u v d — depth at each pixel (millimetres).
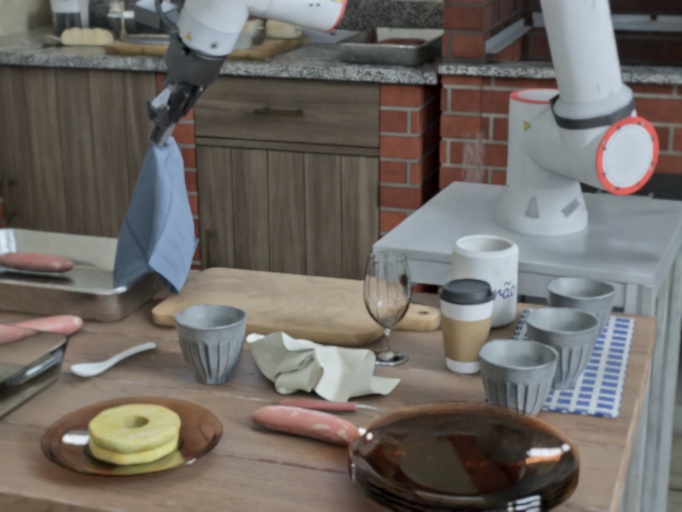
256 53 3111
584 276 1788
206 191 3249
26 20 3766
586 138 1791
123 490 1213
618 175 1804
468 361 1475
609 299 1508
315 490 1210
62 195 3396
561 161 1856
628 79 2764
